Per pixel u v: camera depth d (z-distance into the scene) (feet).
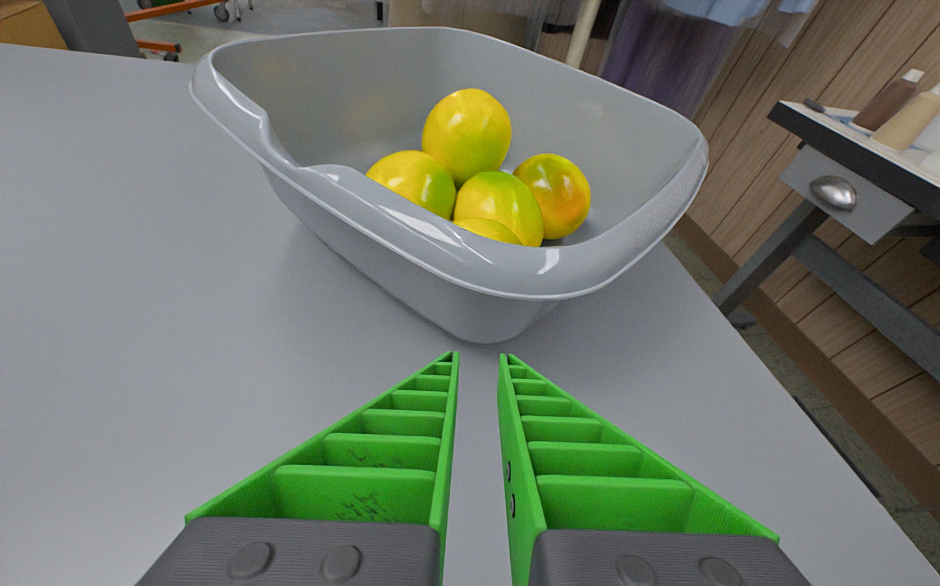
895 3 3.508
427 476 0.199
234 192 1.140
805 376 4.355
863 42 3.744
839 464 0.855
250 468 0.642
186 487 0.607
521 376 0.357
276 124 1.008
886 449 3.709
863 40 3.748
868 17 3.699
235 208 1.091
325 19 10.960
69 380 0.688
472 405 0.795
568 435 0.265
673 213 0.728
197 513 0.165
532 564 0.168
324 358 0.810
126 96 1.415
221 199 1.107
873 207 2.276
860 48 3.769
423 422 0.261
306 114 1.071
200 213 1.051
